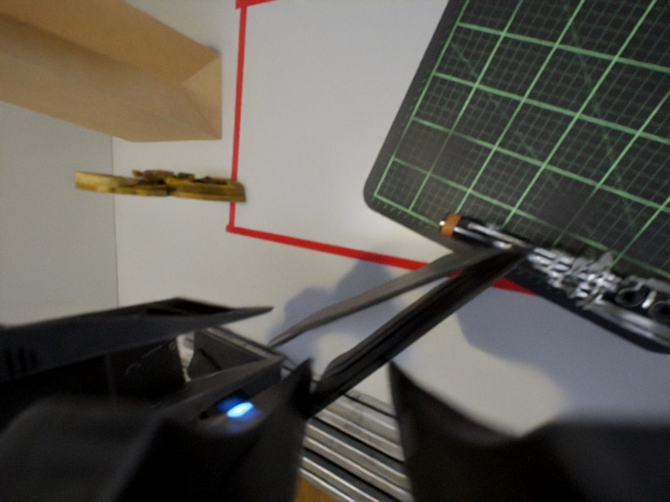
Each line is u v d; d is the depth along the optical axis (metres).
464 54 0.312
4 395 0.116
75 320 0.130
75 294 0.645
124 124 0.465
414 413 0.090
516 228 0.312
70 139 0.582
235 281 0.526
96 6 0.324
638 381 0.286
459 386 0.367
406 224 0.366
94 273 0.670
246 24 0.438
